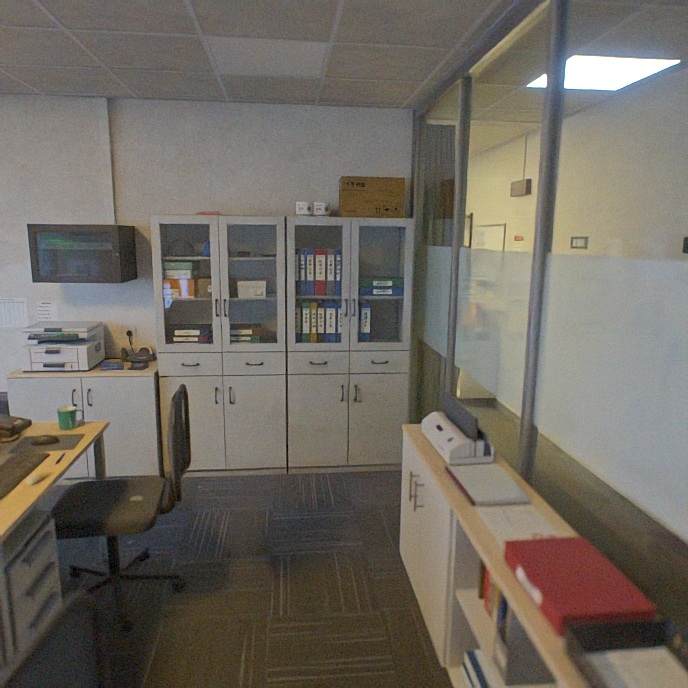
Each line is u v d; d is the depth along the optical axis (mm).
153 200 3908
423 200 4238
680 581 2785
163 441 3821
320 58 2866
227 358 3762
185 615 2493
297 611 2528
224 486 3783
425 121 4004
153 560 2912
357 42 2637
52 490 3694
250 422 3861
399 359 3891
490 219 5765
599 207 3772
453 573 2022
